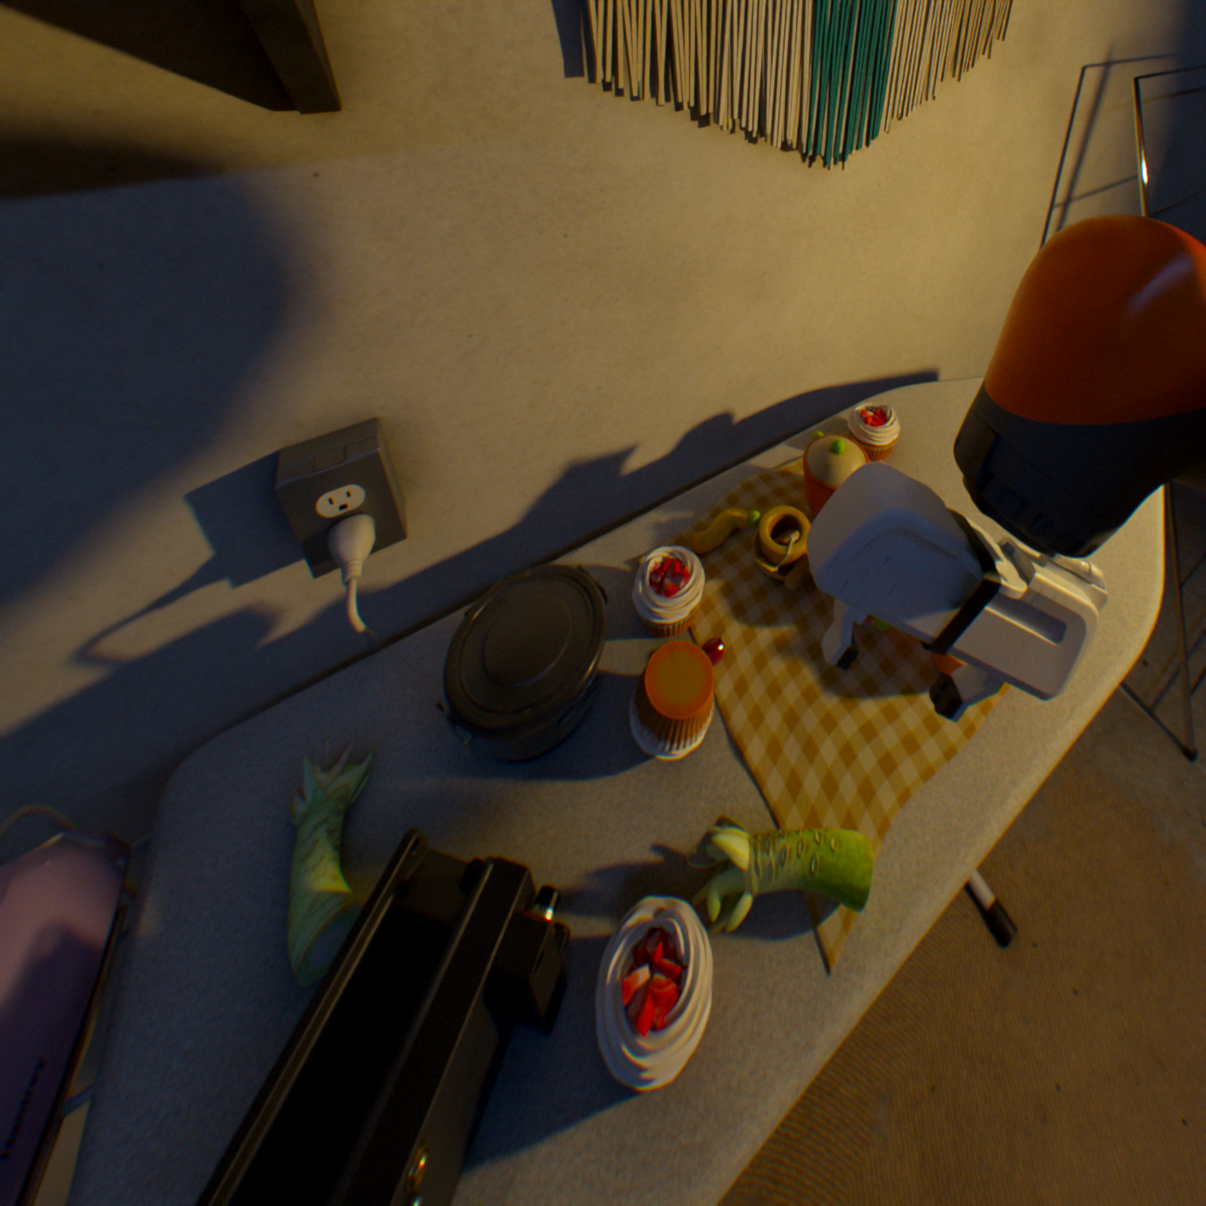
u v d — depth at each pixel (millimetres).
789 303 816
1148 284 307
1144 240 322
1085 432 313
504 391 607
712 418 807
